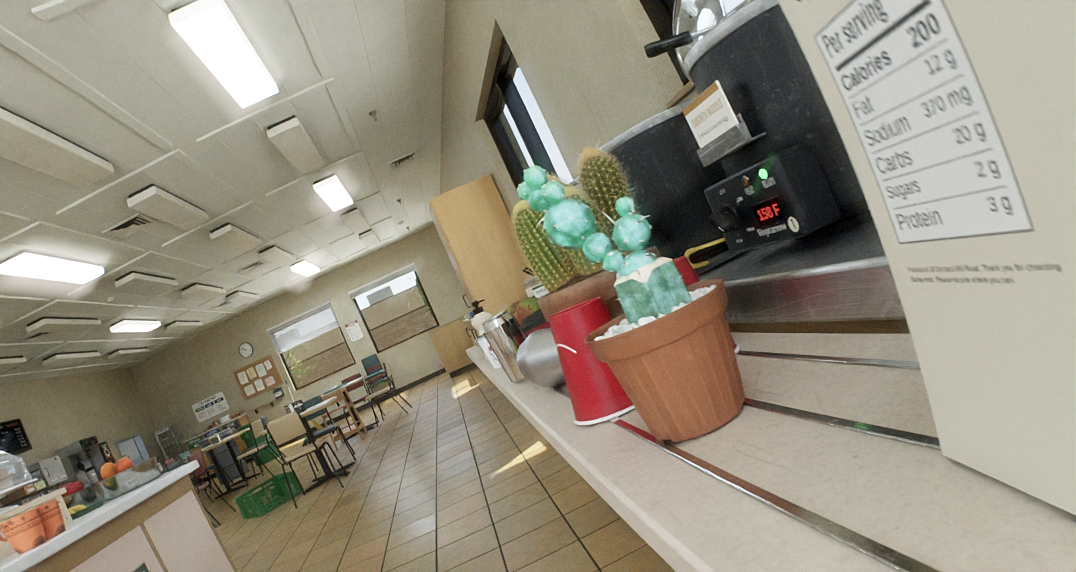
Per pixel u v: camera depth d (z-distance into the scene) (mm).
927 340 220
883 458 266
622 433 522
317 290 12355
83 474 8102
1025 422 169
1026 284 151
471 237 4852
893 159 201
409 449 5622
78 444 7963
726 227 682
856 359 408
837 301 488
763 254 764
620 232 441
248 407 11910
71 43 2331
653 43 775
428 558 2629
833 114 232
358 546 3212
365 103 4921
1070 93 116
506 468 3614
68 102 2708
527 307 1433
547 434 683
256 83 3484
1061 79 117
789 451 331
